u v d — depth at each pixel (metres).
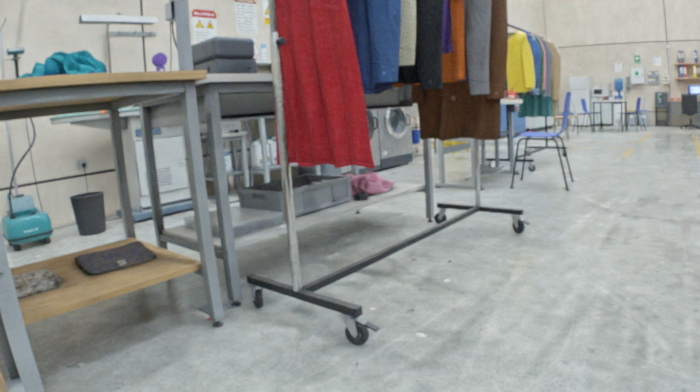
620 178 3.802
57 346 1.426
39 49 3.221
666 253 1.844
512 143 4.411
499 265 1.974
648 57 10.934
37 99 1.077
